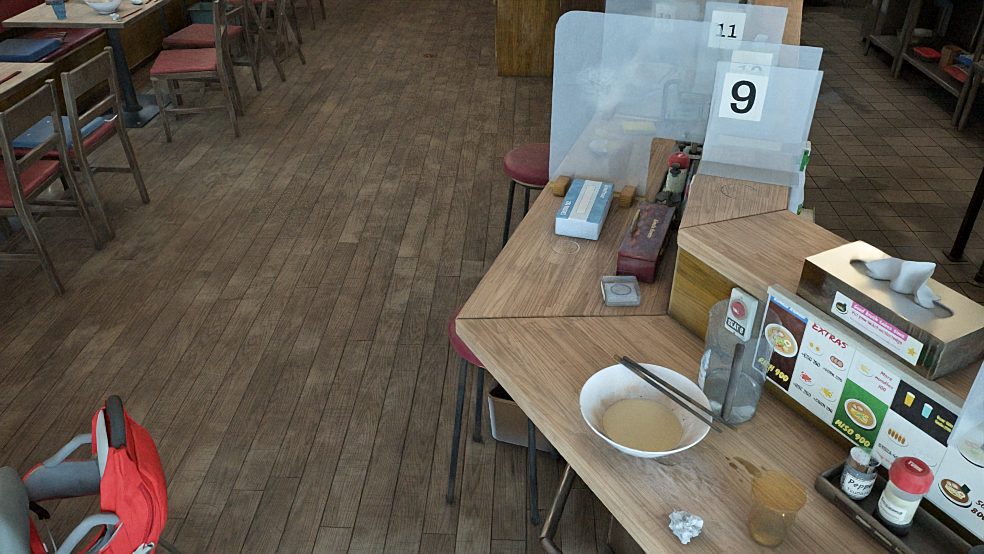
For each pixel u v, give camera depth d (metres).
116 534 1.504
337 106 5.085
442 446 2.460
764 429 1.261
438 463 2.398
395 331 2.980
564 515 2.226
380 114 4.959
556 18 5.369
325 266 3.386
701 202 1.517
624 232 1.820
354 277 3.309
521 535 2.167
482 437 2.494
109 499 1.480
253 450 2.446
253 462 2.403
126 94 4.923
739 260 1.331
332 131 4.715
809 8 7.316
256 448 2.454
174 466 2.389
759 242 1.384
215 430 2.523
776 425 1.269
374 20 6.962
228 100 4.503
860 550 1.061
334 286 3.250
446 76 5.610
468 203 3.897
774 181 1.598
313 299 3.181
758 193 1.550
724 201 1.521
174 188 4.047
